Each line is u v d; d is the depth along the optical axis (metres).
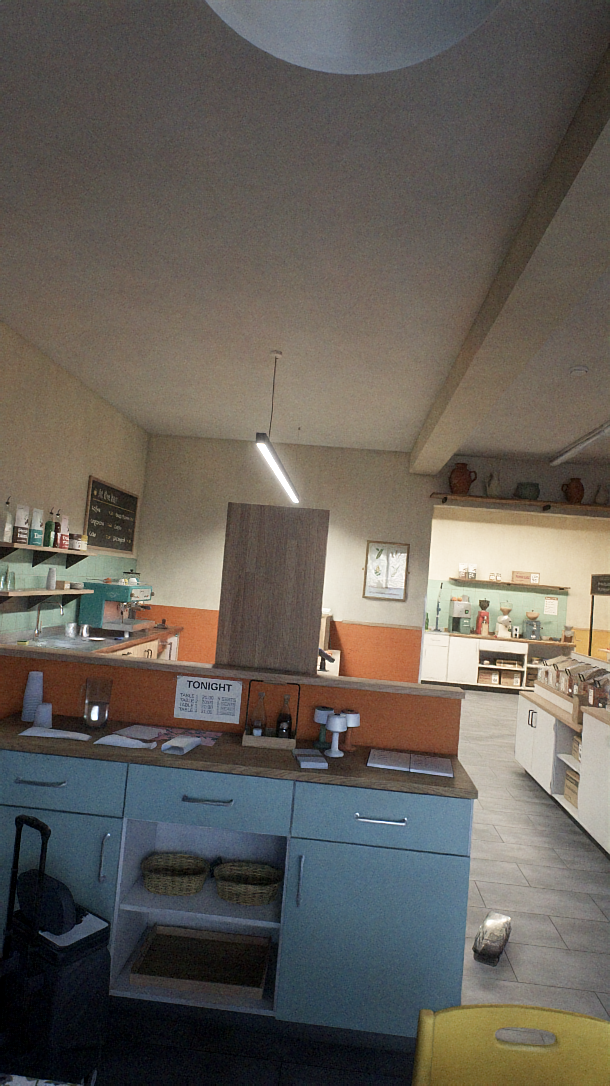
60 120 2.275
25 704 2.529
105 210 2.830
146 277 3.451
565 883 3.570
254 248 3.048
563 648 10.863
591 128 1.866
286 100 2.088
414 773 2.264
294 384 5.121
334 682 2.613
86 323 4.192
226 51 1.912
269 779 2.181
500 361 3.574
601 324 3.551
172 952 2.420
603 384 4.510
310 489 7.322
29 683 2.539
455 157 2.292
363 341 4.094
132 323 4.124
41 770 2.230
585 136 1.916
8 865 2.216
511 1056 1.187
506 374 3.775
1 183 2.692
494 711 8.724
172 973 2.294
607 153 1.860
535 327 3.089
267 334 4.115
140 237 3.037
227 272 3.315
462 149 2.247
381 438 6.728
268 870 2.423
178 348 4.517
